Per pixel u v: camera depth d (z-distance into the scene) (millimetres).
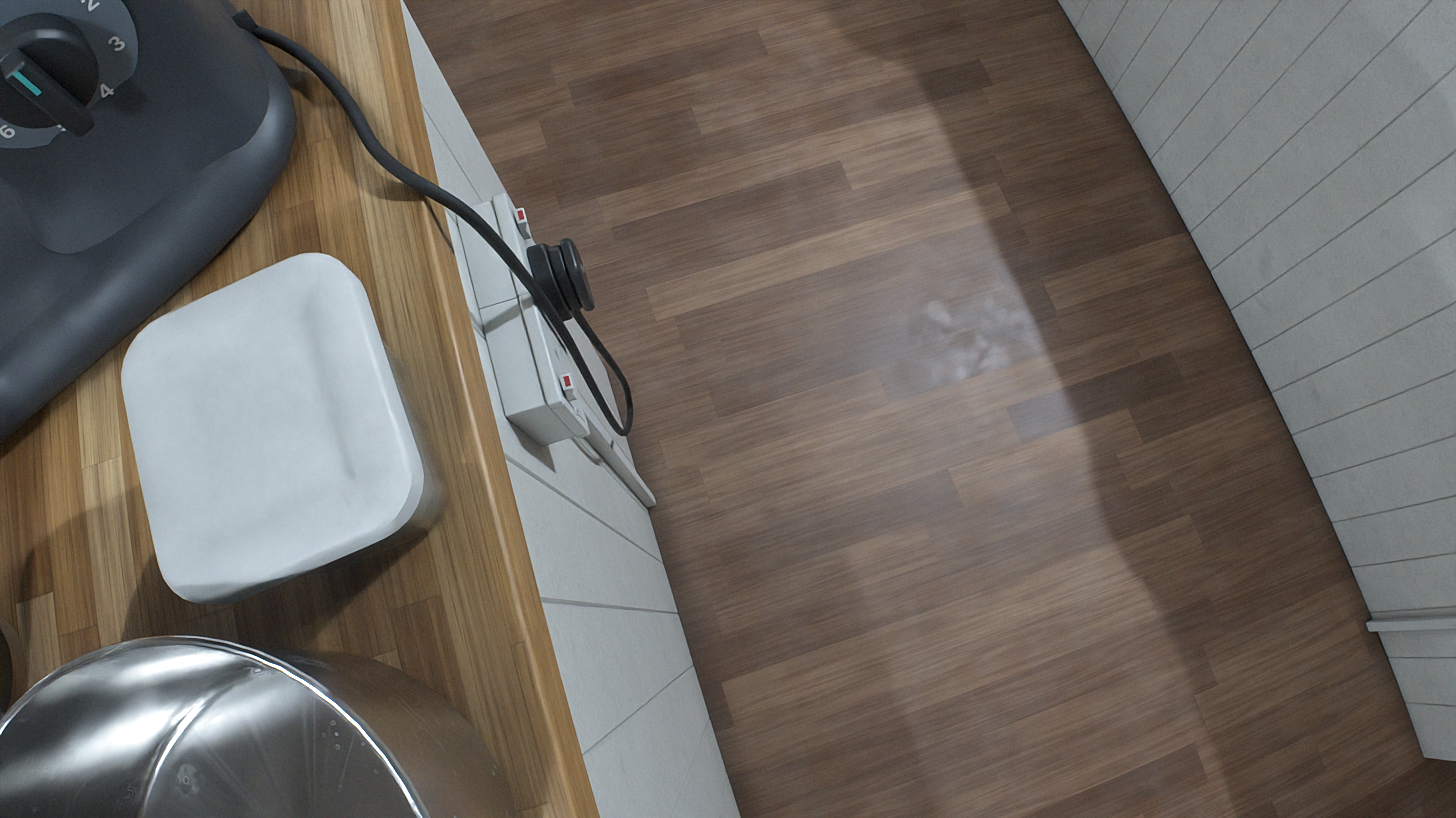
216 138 330
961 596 1202
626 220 1384
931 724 1150
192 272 341
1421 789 1101
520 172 1413
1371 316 1031
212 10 328
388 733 224
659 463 1263
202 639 217
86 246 321
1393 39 857
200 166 331
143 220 325
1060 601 1198
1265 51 1064
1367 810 1097
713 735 1119
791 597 1203
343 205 364
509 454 429
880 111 1443
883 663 1175
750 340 1320
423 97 492
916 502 1242
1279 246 1167
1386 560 1119
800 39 1490
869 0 1516
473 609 312
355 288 271
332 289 269
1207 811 1107
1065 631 1185
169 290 337
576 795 299
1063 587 1204
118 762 269
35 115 257
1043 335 1319
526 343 459
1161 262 1356
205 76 314
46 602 312
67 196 304
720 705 1161
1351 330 1074
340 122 377
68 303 315
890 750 1141
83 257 320
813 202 1391
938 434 1273
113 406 337
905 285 1346
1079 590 1202
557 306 511
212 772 289
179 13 291
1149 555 1215
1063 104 1447
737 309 1336
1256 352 1292
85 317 319
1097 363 1304
